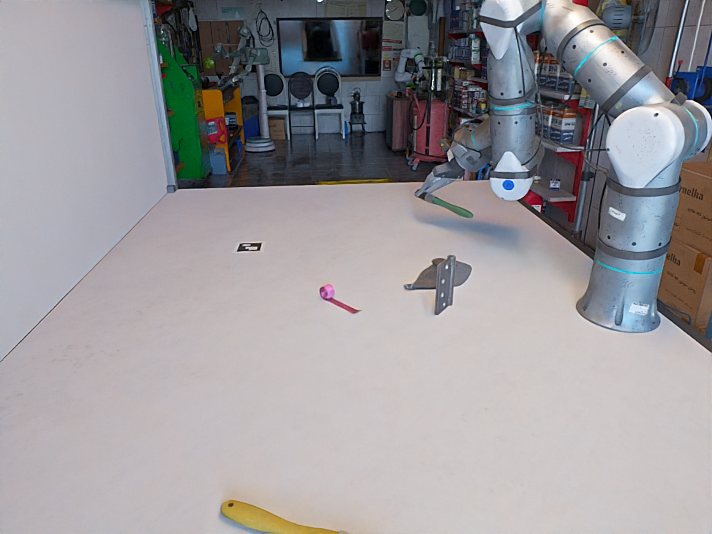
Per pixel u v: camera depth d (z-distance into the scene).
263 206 1.801
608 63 0.973
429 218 1.659
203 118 5.443
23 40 1.039
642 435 0.738
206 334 1.009
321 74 7.977
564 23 1.012
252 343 0.977
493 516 0.615
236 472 0.683
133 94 1.654
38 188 1.076
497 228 1.563
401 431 0.752
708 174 1.998
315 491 0.652
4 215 0.957
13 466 0.695
